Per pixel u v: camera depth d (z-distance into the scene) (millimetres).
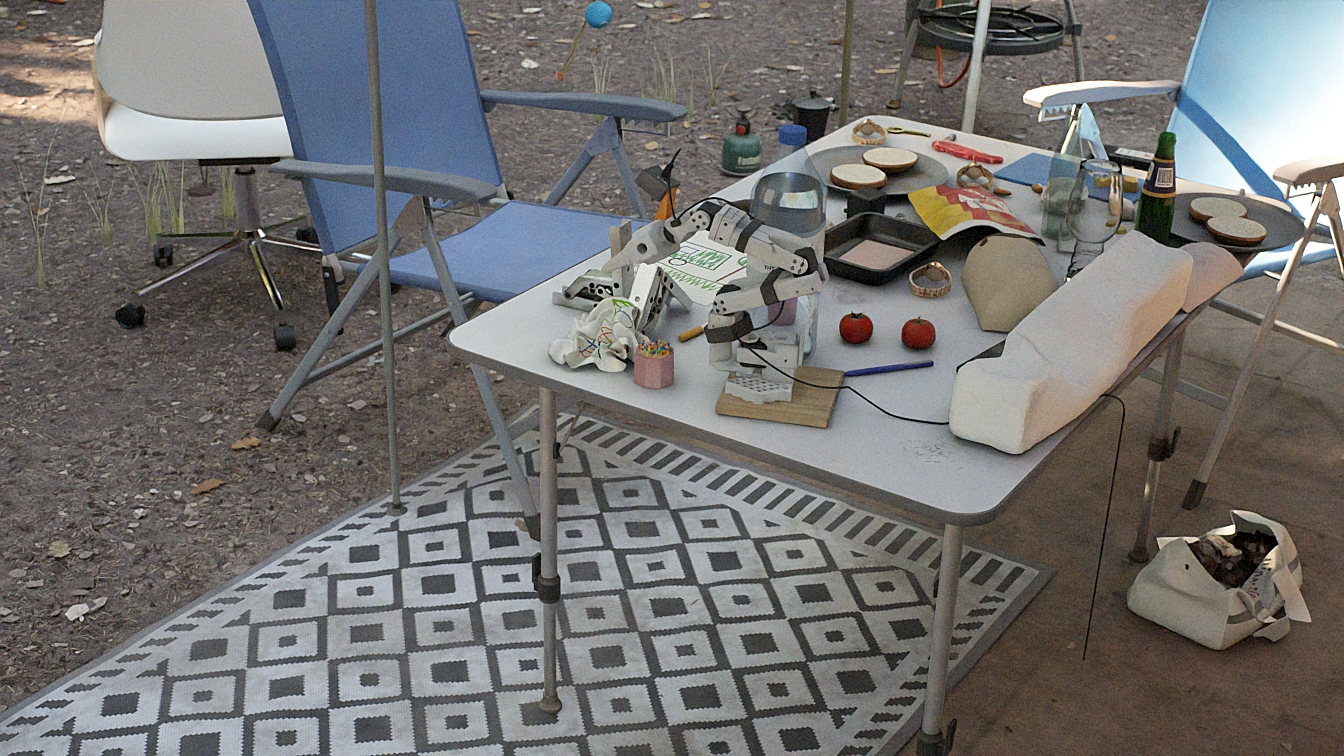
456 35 3578
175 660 2847
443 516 3251
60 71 5765
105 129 3844
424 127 3553
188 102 3657
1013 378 2106
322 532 3218
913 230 2729
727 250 2699
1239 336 4111
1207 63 3791
